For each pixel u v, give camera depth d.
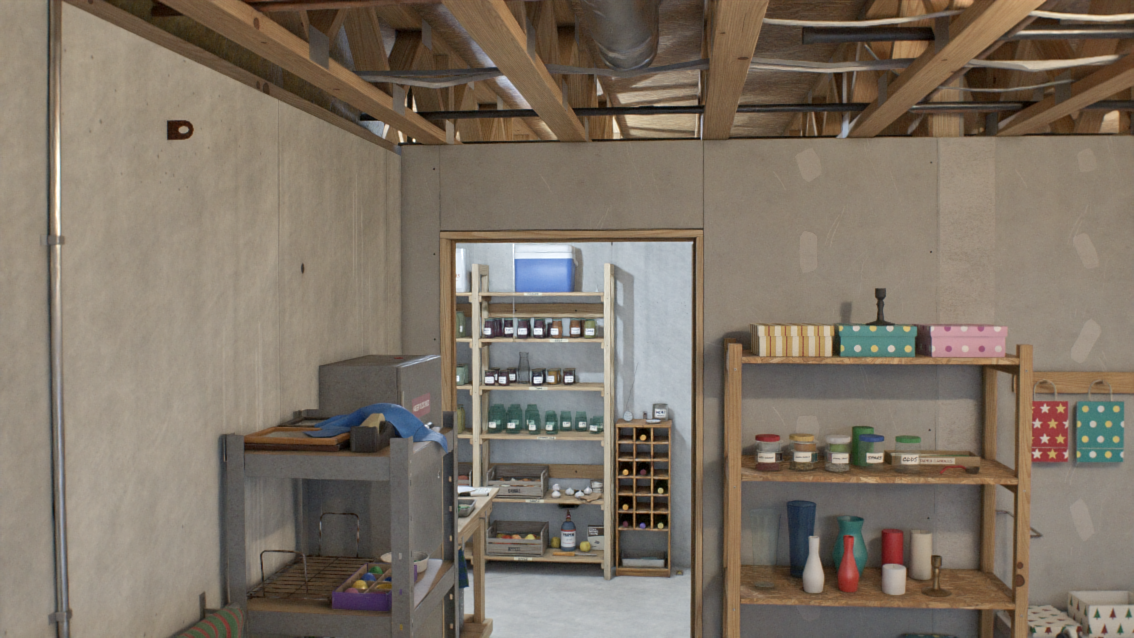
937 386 3.349
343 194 2.942
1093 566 3.302
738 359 3.044
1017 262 3.310
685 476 6.543
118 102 1.753
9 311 1.464
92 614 1.670
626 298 6.561
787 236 3.394
